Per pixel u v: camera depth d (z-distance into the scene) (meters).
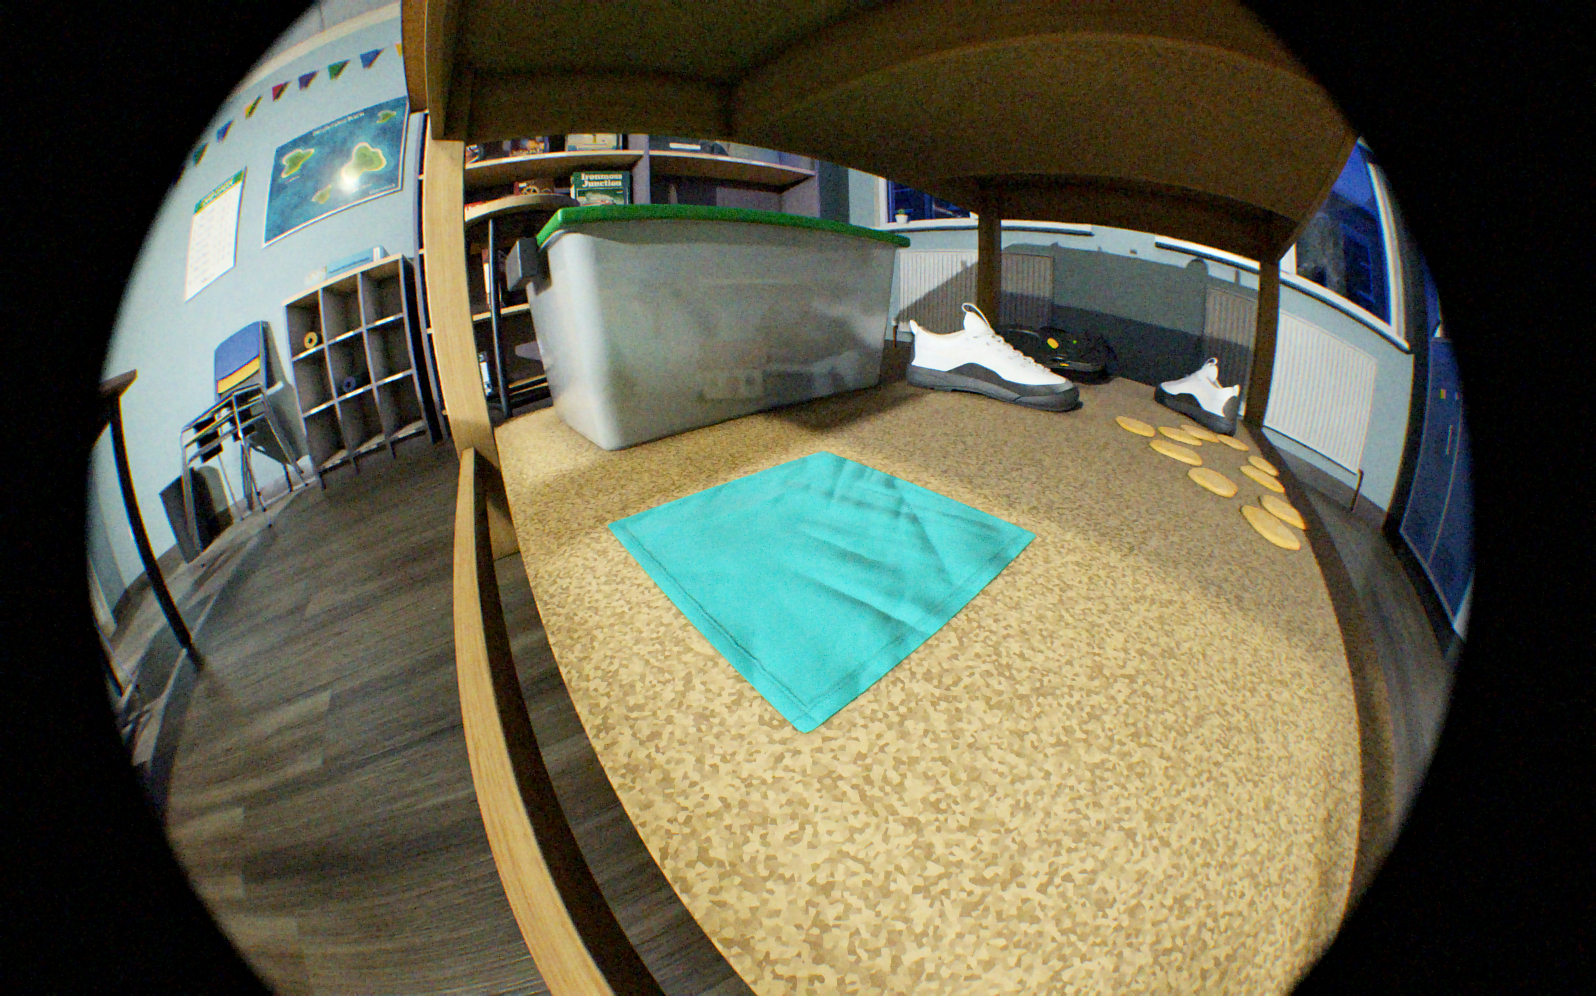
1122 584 0.208
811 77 0.447
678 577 0.237
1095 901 0.071
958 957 0.069
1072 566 0.229
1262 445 0.523
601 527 0.293
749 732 0.150
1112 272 1.488
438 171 0.357
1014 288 1.930
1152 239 1.231
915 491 0.323
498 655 0.234
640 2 0.261
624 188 1.656
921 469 0.366
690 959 0.196
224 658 0.303
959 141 0.593
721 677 0.174
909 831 0.110
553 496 0.344
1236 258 0.866
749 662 0.180
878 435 0.451
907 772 0.130
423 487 1.025
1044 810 0.107
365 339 1.082
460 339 0.506
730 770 0.135
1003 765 0.127
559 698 0.420
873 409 0.549
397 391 1.501
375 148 0.832
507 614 0.544
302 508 0.982
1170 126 0.244
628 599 0.222
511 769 0.142
